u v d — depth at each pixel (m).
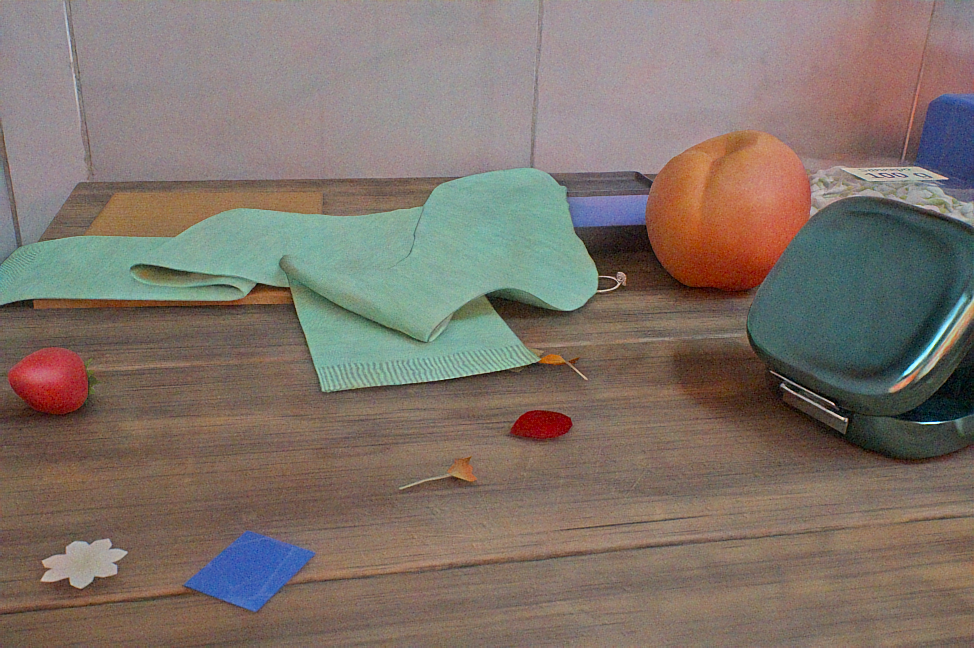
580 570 0.272
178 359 0.388
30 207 0.627
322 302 0.438
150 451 0.322
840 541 0.290
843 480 0.323
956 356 0.309
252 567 0.266
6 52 0.587
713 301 0.471
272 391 0.365
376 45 0.631
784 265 0.359
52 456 0.317
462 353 0.395
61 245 0.490
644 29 0.664
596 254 0.530
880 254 0.334
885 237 0.336
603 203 0.572
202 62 0.613
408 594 0.259
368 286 0.420
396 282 0.418
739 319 0.451
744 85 0.696
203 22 0.604
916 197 0.527
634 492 0.311
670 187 0.454
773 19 0.681
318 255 0.490
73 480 0.304
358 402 0.360
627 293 0.476
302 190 0.625
